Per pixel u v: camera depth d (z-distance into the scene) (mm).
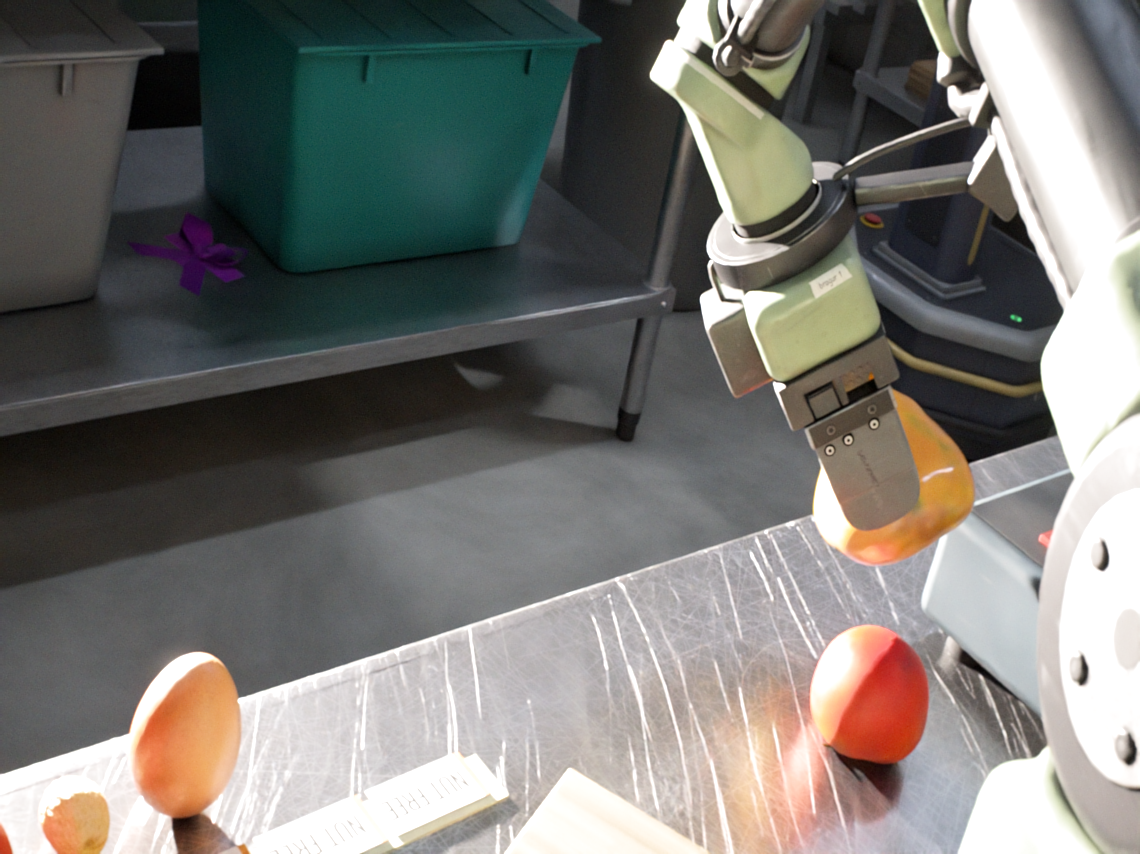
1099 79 357
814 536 881
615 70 2906
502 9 2397
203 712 582
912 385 2745
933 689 788
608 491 2500
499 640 741
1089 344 318
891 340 2758
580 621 768
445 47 2212
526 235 2574
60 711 1836
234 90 2279
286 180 2202
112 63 1927
